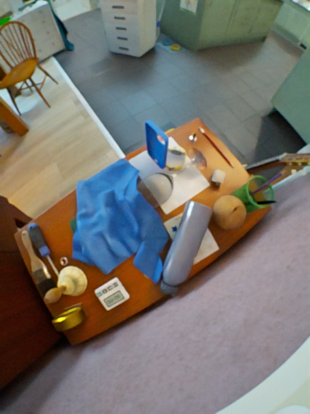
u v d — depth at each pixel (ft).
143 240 1.432
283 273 0.638
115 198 1.483
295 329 0.338
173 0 4.198
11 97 4.109
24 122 4.551
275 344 0.344
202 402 0.293
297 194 1.446
